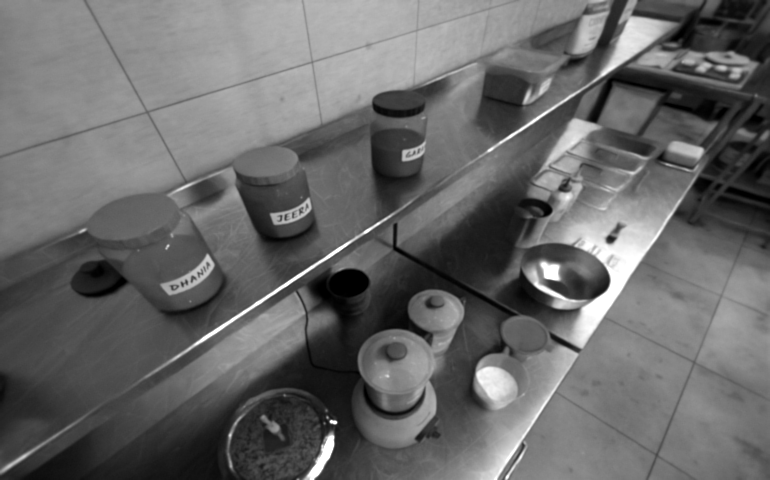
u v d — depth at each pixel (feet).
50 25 1.356
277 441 2.781
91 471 2.701
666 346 6.345
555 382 3.180
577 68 3.742
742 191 9.581
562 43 4.341
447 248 4.358
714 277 7.467
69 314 1.586
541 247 3.919
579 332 3.536
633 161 5.739
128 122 1.714
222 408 3.025
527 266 3.996
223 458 2.702
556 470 5.001
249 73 2.001
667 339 6.443
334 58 2.349
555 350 3.398
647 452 5.159
